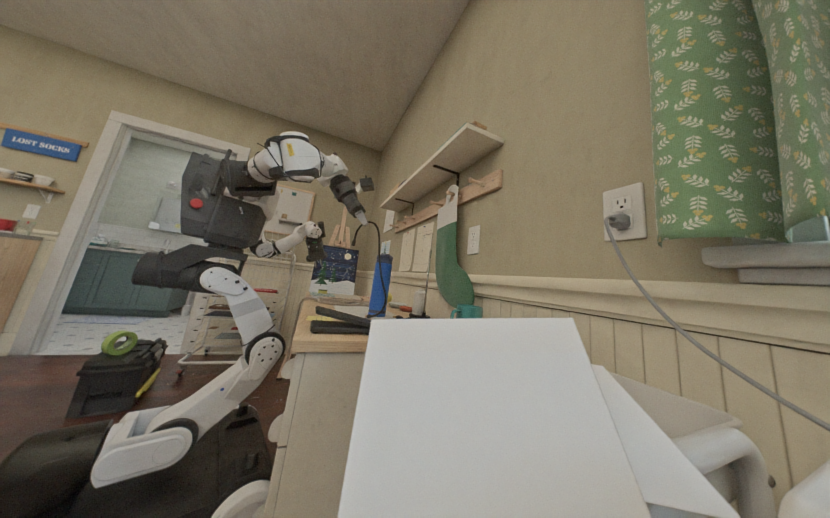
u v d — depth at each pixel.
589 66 0.609
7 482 0.586
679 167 0.325
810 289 0.274
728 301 0.323
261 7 1.583
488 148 0.902
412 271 1.435
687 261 0.384
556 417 0.158
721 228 0.288
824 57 0.247
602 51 0.584
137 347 1.515
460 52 1.387
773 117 0.306
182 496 0.718
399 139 2.389
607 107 0.548
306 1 1.515
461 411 0.167
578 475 0.140
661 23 0.372
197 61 2.087
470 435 0.158
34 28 1.952
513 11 0.968
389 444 0.161
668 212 0.327
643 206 0.447
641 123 0.479
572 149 0.609
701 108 0.323
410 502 0.143
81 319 2.729
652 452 0.167
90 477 0.691
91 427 0.704
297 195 2.686
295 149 0.655
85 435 0.682
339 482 0.506
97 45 2.045
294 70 2.058
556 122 0.671
